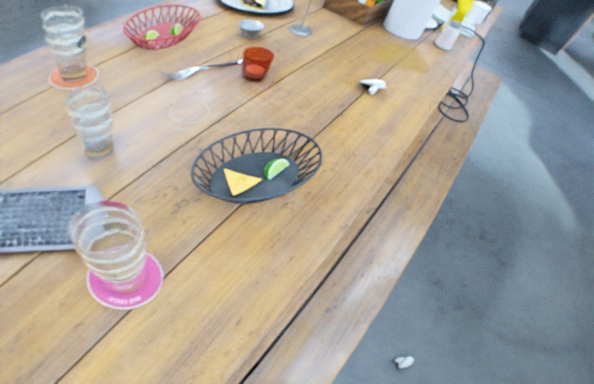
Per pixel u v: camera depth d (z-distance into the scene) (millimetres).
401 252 1003
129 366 439
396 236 1033
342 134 791
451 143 1348
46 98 682
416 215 1095
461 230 1695
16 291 457
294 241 609
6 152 586
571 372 1349
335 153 752
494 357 1332
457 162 1288
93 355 435
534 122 2490
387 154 784
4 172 562
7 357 405
